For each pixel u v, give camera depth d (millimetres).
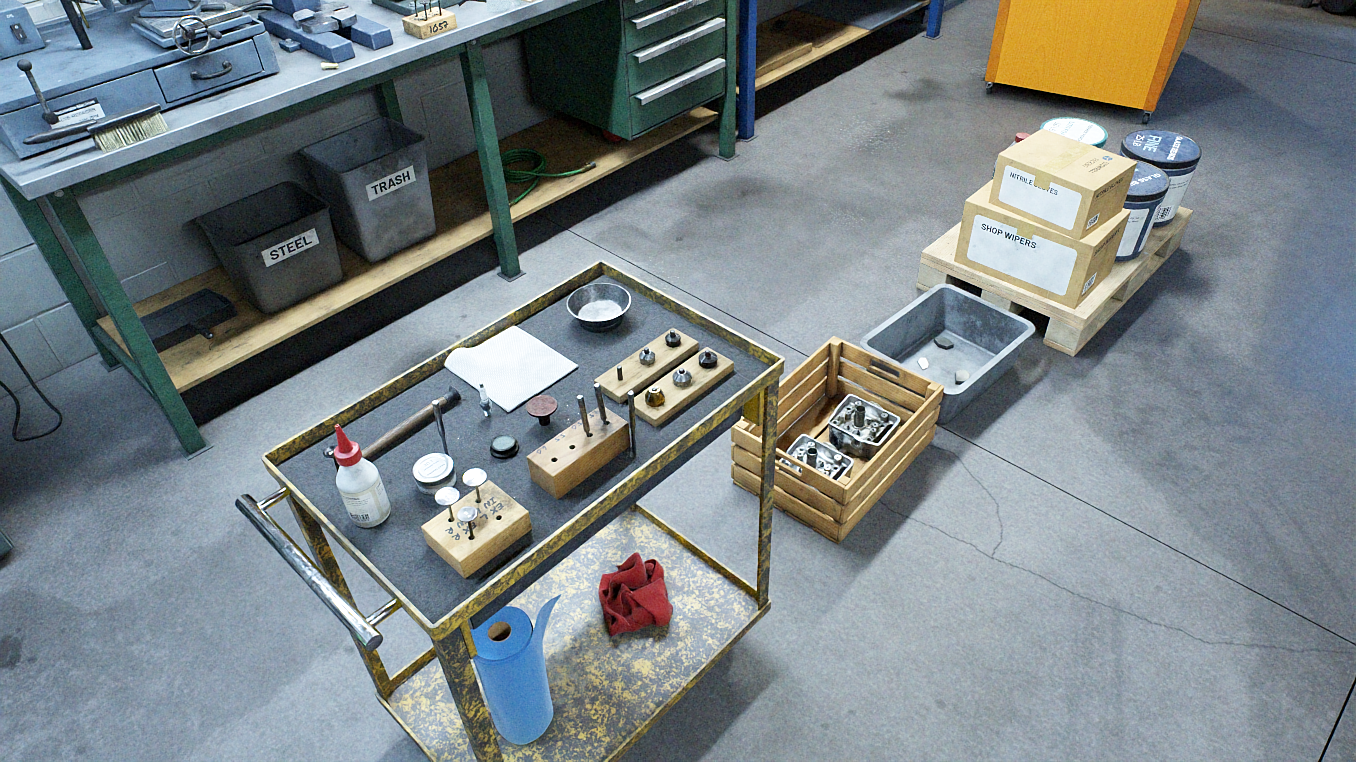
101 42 2227
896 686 1948
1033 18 3825
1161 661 1971
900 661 1992
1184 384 2633
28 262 2651
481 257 3261
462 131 3556
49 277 2709
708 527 2293
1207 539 2213
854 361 2511
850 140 3844
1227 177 3509
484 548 1214
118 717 1954
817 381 2548
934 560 2193
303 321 2707
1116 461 2416
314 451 1406
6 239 2585
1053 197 2554
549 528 1275
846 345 2499
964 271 2862
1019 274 2747
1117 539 2222
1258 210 3324
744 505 2344
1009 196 2662
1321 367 2669
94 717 1955
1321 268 3040
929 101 4103
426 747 1744
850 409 2508
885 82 4273
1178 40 3731
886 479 2300
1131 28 3657
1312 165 3557
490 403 1436
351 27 2453
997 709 1901
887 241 3251
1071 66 3858
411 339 2914
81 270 2765
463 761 1720
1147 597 2095
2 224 2562
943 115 3992
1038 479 2377
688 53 3312
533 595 2000
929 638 2033
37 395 2767
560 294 1690
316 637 2088
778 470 2242
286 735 1910
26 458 2562
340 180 2710
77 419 2679
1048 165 2562
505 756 1725
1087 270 2589
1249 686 1921
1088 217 2514
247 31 2228
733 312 2965
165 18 2183
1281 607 2063
